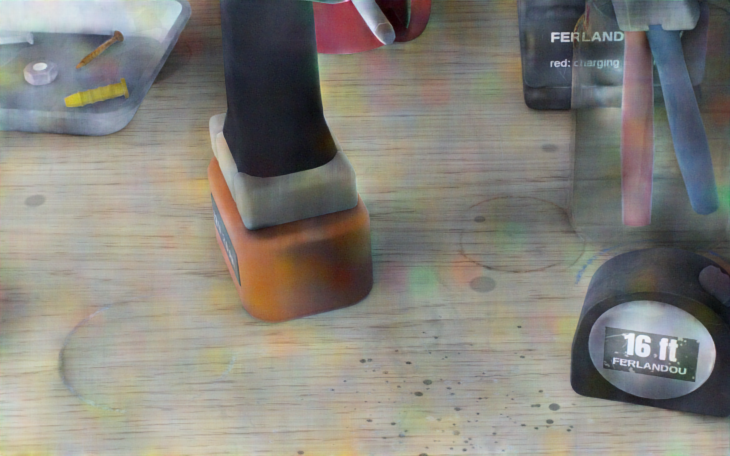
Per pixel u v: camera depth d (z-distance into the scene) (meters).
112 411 0.667
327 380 0.677
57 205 0.798
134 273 0.747
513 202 0.780
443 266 0.739
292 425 0.654
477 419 0.652
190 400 0.670
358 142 0.832
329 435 0.648
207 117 0.861
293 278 0.694
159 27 0.934
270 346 0.697
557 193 0.784
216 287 0.735
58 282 0.744
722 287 0.616
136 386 0.680
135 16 0.937
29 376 0.688
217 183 0.722
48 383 0.684
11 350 0.704
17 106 0.834
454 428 0.648
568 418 0.649
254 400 0.668
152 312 0.722
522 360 0.681
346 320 0.710
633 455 0.629
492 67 0.890
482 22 0.935
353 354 0.690
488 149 0.820
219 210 0.720
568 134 0.829
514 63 0.893
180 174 0.815
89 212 0.791
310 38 0.658
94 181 0.814
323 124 0.691
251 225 0.682
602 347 0.634
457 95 0.867
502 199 0.782
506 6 0.950
